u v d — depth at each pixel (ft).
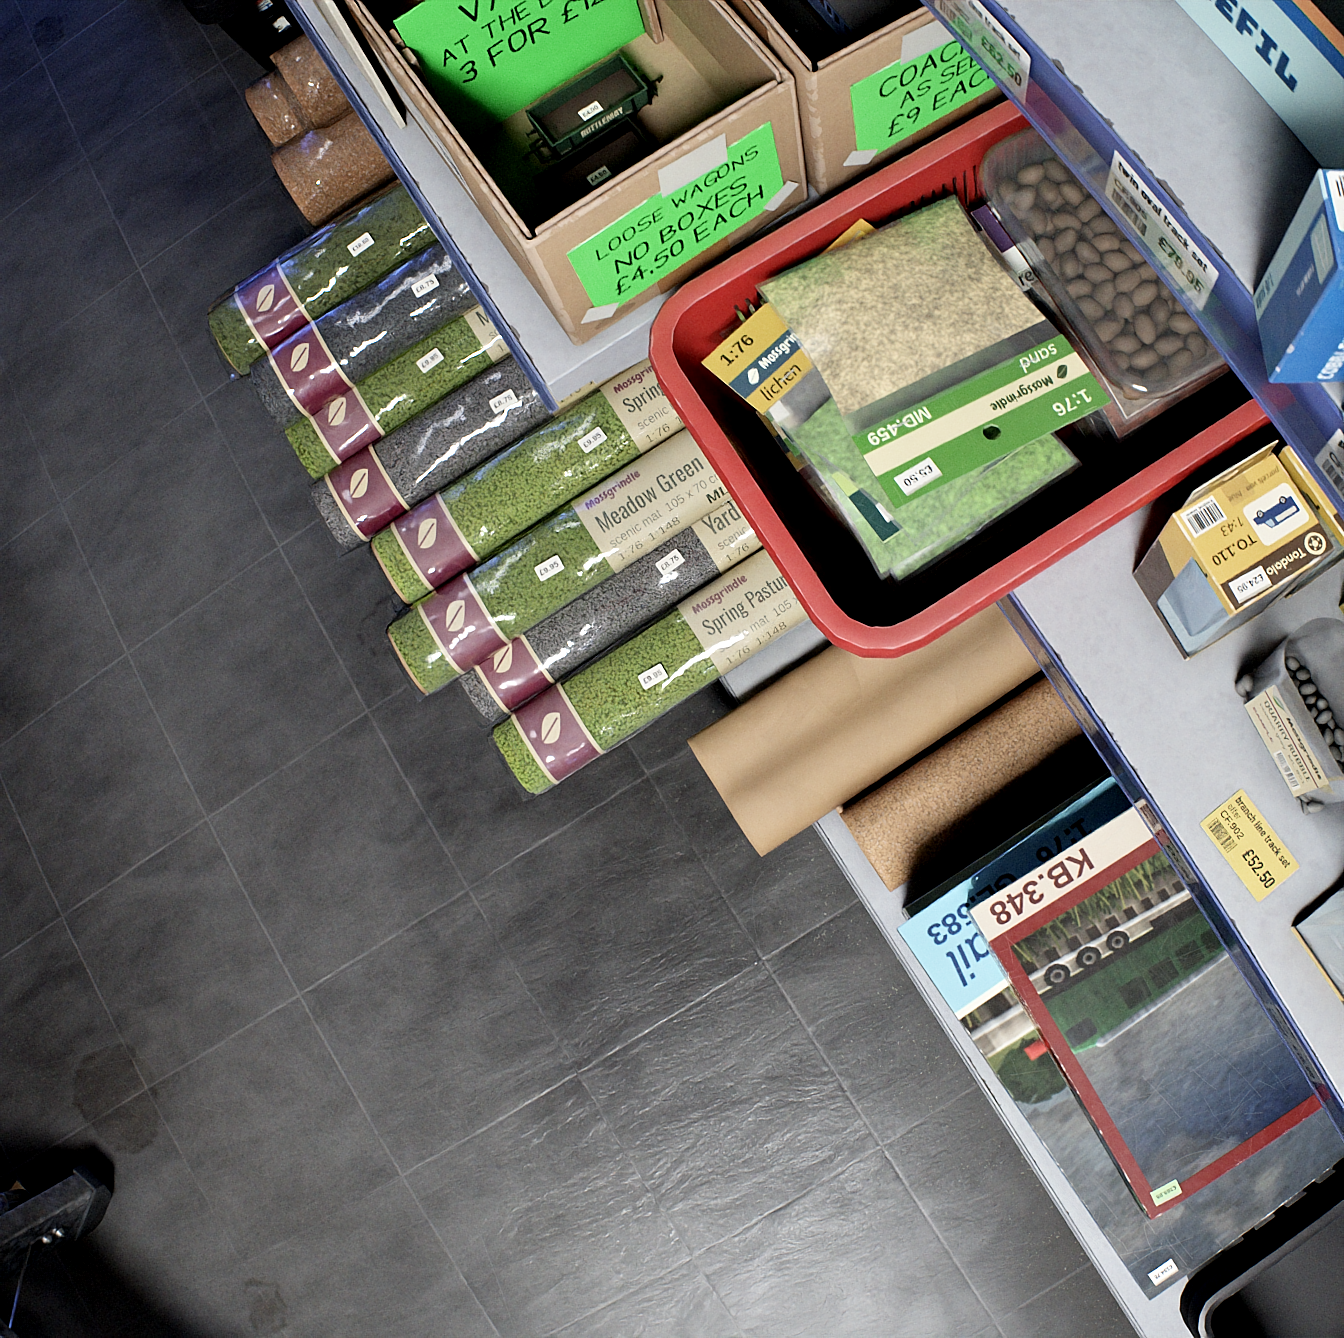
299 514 5.280
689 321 2.551
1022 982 3.246
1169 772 2.683
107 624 5.305
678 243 2.504
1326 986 2.548
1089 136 1.653
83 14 6.034
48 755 5.228
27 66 6.017
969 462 2.277
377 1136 4.749
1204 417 2.806
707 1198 4.557
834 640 2.365
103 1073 4.930
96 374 5.556
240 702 5.156
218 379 5.459
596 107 2.674
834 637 2.361
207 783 5.108
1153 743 2.699
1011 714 4.085
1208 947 3.198
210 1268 4.720
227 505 5.334
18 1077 4.972
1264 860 2.615
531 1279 4.572
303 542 5.253
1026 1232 4.385
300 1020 4.874
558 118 2.681
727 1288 4.481
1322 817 2.619
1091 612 2.770
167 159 5.743
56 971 5.039
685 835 4.829
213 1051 4.892
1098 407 2.277
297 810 5.038
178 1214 4.779
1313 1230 3.122
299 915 4.955
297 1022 4.873
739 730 4.258
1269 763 2.657
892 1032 4.594
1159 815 2.671
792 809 4.161
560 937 4.813
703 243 2.556
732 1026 4.671
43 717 5.264
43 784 5.205
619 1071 4.689
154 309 5.580
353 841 4.985
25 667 5.322
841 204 2.517
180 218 5.661
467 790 4.966
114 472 5.442
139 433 5.463
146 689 5.223
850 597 2.831
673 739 4.904
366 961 4.887
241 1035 4.891
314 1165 4.755
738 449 2.558
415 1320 4.589
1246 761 2.664
